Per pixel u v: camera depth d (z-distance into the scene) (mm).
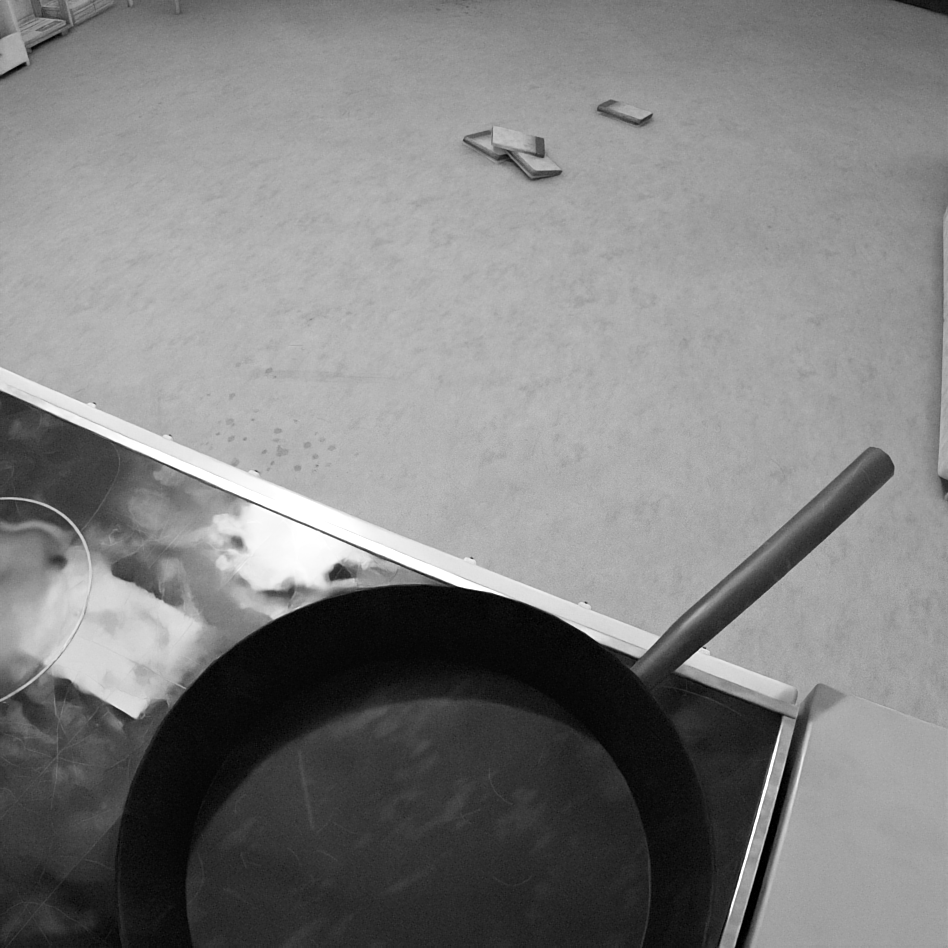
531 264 2164
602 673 384
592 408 1817
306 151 2554
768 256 2234
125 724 399
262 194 2379
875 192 2523
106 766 383
